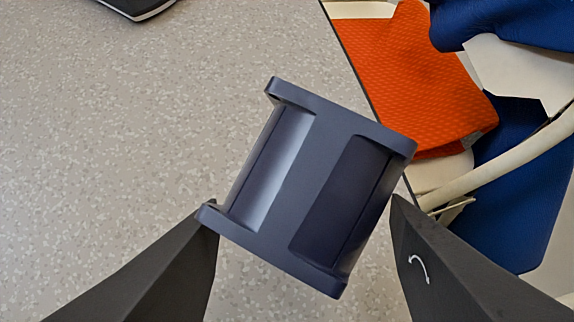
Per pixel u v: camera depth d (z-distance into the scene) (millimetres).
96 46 192
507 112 489
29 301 132
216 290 147
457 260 68
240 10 216
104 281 65
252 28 211
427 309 76
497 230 513
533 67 370
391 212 101
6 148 159
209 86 189
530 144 348
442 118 505
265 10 218
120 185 160
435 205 450
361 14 651
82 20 199
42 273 138
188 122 178
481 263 66
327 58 207
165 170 166
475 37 435
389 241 165
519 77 383
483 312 54
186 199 162
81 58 187
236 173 170
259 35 209
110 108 176
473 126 487
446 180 521
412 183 512
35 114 169
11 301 130
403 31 593
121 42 195
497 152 512
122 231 151
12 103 170
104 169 162
